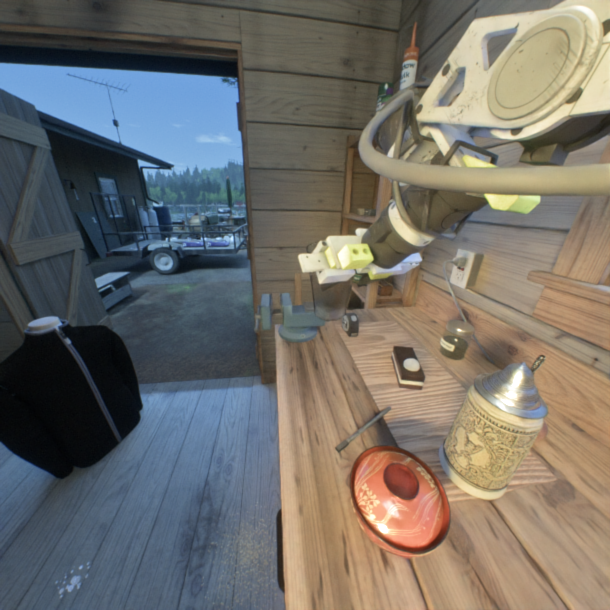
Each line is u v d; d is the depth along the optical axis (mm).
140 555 873
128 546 896
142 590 789
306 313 712
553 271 492
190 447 1298
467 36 138
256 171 1210
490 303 670
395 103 147
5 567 819
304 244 1406
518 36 117
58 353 997
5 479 1094
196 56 1015
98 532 931
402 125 181
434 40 826
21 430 934
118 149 5282
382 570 259
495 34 128
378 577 254
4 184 1282
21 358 924
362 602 236
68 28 891
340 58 1064
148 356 2064
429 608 234
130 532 937
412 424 442
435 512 250
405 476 278
